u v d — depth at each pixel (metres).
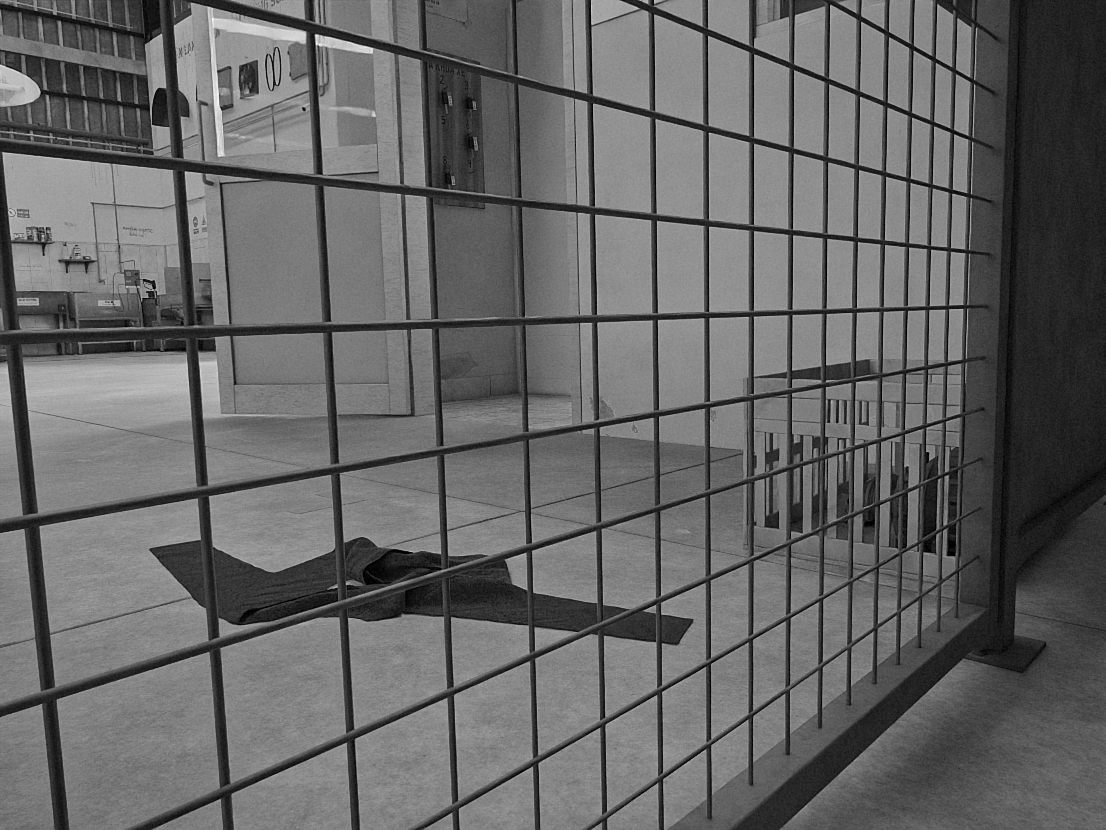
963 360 0.781
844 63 1.937
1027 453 0.964
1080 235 1.084
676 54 2.248
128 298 12.098
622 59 2.373
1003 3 0.785
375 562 1.192
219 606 1.099
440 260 3.687
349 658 0.313
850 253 1.973
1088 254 1.123
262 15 0.269
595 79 2.447
